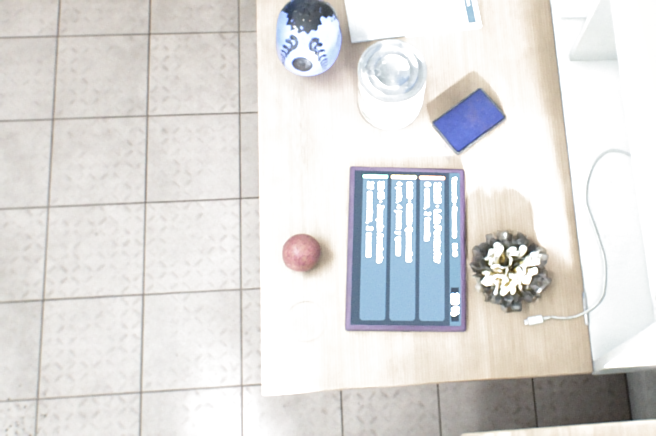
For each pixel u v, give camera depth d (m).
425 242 1.511
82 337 2.218
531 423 2.253
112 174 2.343
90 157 2.351
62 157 2.344
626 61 1.354
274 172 1.533
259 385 2.223
